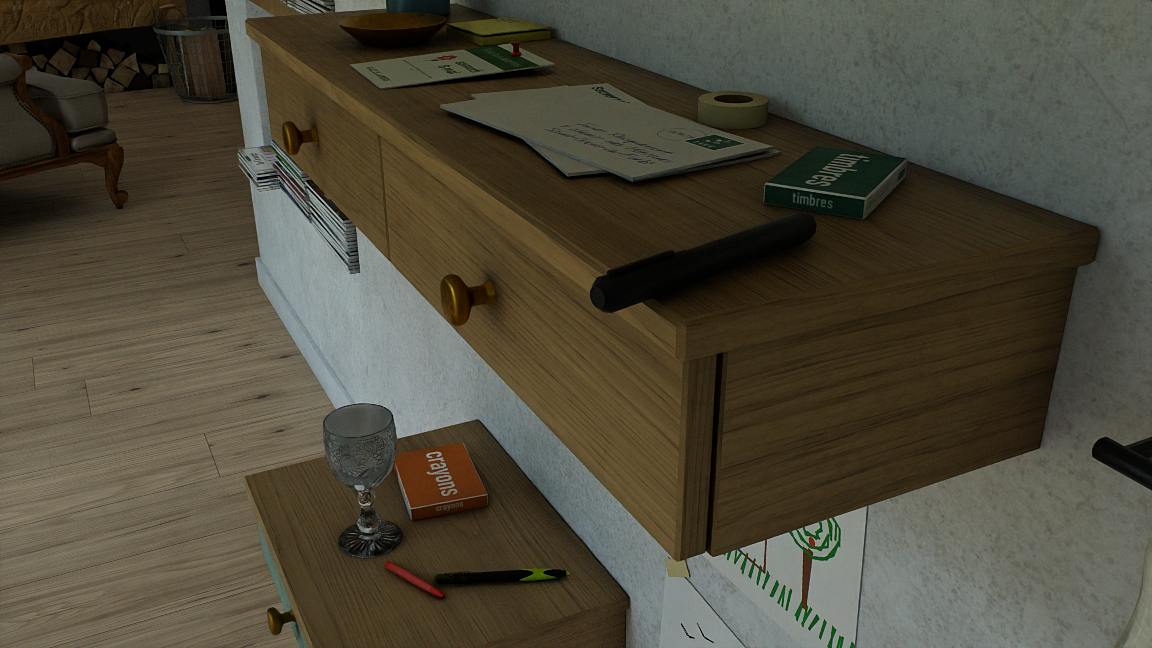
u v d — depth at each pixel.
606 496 1.151
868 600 0.767
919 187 0.594
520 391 0.643
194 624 1.723
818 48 0.700
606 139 0.668
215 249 3.292
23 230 3.458
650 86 0.836
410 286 1.680
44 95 3.407
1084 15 0.520
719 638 0.979
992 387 0.555
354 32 0.981
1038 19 0.544
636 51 0.912
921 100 0.627
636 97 0.801
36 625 1.722
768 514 0.513
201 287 3.014
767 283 0.468
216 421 2.322
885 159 0.602
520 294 0.612
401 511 1.290
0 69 3.154
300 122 1.055
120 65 5.288
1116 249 0.529
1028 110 0.560
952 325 0.522
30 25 4.969
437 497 1.285
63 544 1.919
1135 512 0.549
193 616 1.740
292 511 1.291
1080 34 0.524
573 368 0.564
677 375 0.464
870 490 0.542
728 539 0.507
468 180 0.621
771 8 0.736
